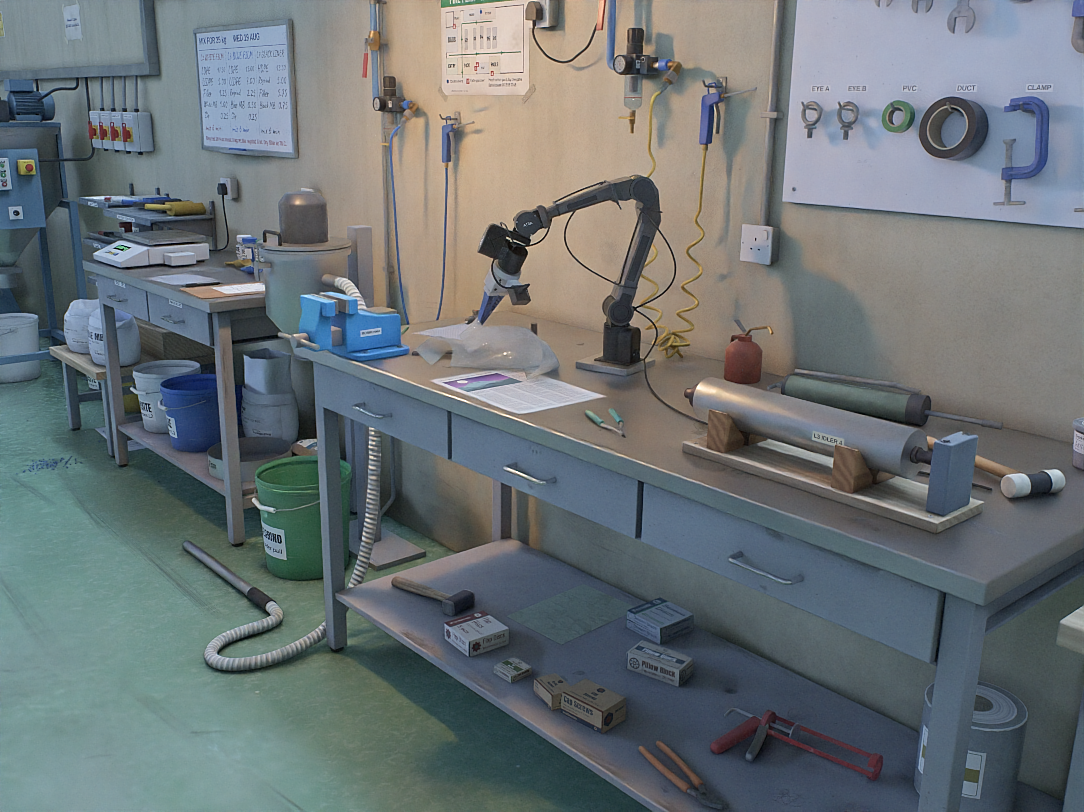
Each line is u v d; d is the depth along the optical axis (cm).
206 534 382.8
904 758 223.1
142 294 392.4
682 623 273.0
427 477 375.7
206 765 249.5
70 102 587.3
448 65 326.3
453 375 245.2
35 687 281.8
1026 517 163.5
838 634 251.0
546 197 302.7
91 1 538.5
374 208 371.9
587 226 292.0
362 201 377.0
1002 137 199.8
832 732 232.1
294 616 322.5
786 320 246.9
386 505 390.3
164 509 405.8
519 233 245.8
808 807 207.1
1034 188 196.9
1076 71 187.9
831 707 241.8
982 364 212.5
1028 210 198.4
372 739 260.5
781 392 225.9
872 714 239.2
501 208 318.9
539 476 213.5
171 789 240.7
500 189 317.7
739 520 175.1
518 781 245.0
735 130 248.6
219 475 383.2
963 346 214.9
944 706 153.4
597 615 284.0
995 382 211.1
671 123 263.0
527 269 314.6
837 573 162.0
